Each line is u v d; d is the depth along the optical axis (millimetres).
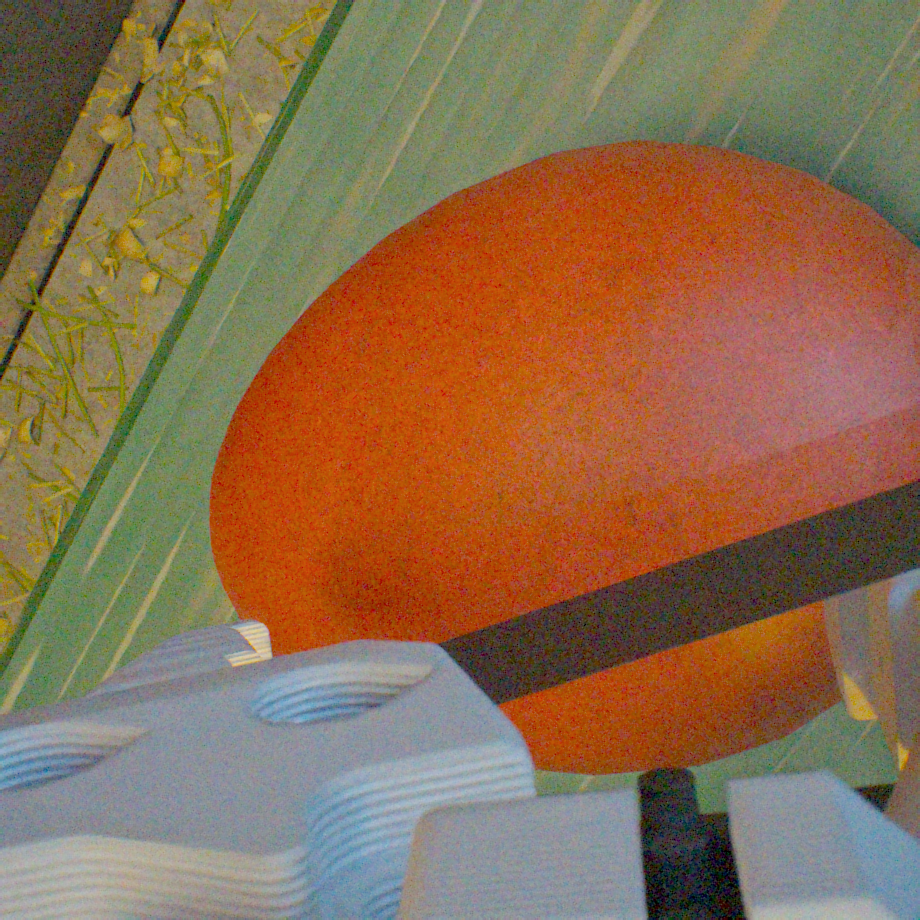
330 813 53
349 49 202
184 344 216
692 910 52
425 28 199
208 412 217
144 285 822
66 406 851
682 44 191
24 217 826
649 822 59
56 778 61
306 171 206
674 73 192
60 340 844
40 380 852
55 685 231
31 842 51
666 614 71
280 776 53
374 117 203
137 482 222
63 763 61
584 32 194
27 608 232
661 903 57
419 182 203
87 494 226
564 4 194
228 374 215
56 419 854
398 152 203
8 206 805
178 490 220
